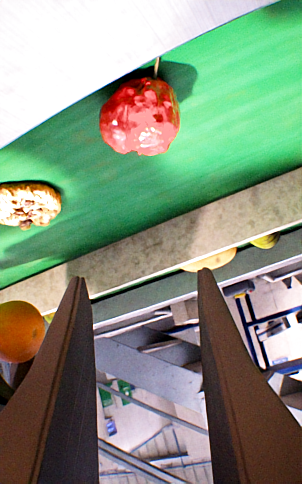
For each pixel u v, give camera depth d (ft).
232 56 0.673
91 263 1.546
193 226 1.391
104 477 28.750
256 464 0.173
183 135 0.912
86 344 0.288
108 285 1.500
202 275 0.287
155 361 6.503
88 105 0.712
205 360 0.276
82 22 0.338
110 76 0.425
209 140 0.966
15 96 0.411
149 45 0.392
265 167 1.224
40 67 0.380
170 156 0.997
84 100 0.695
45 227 1.222
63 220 1.209
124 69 0.420
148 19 0.356
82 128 0.778
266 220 1.285
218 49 0.646
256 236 1.298
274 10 0.575
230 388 0.209
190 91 0.751
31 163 0.849
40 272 1.683
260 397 0.202
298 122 0.980
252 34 0.624
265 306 14.865
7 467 0.179
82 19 0.335
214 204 1.369
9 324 1.211
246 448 0.180
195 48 0.632
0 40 0.329
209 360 0.252
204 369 0.288
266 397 0.202
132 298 2.553
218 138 0.967
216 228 1.354
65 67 0.391
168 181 1.142
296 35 0.646
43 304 1.619
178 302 2.700
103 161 0.932
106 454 9.233
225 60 0.680
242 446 0.181
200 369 6.550
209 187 1.269
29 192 0.911
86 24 0.342
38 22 0.323
